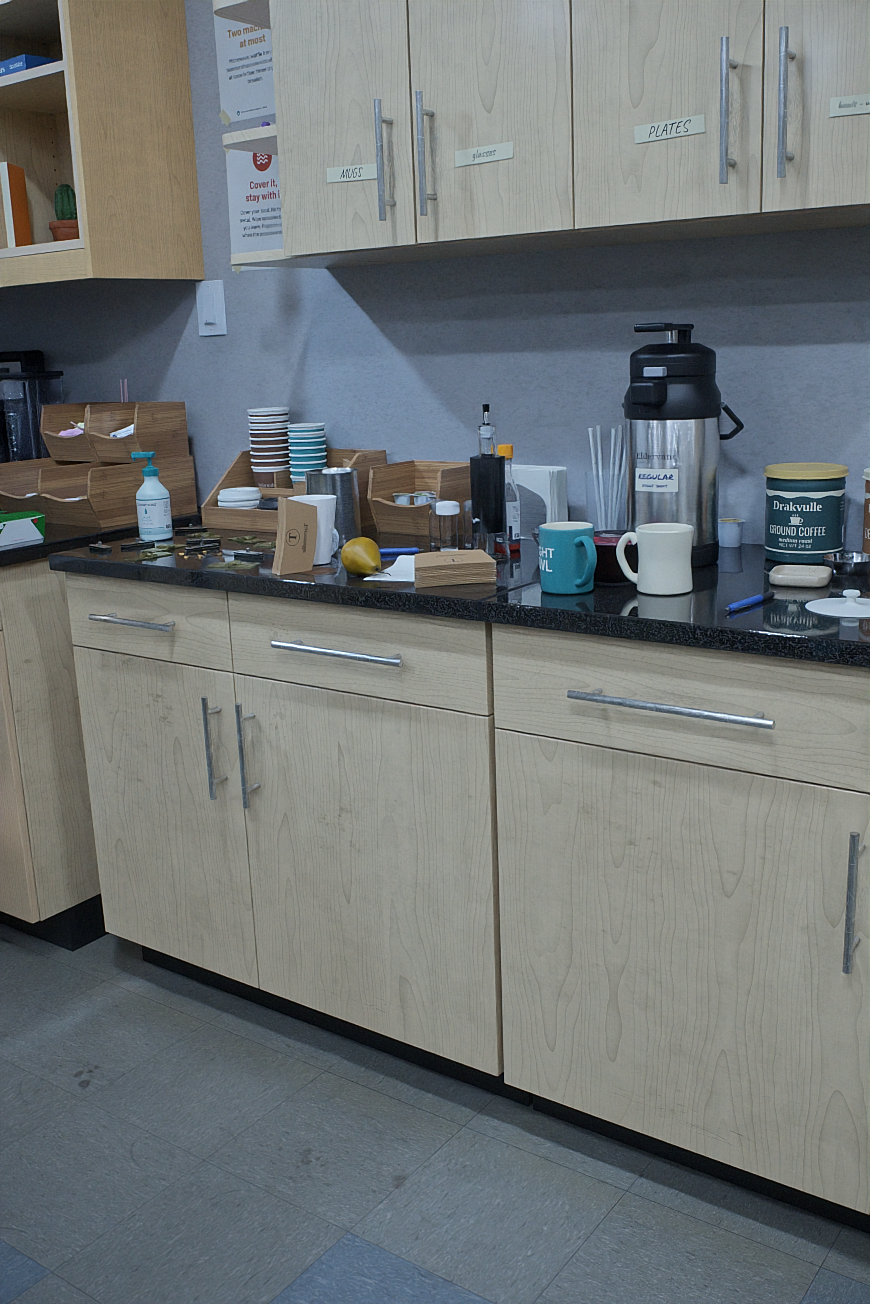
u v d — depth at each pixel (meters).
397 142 2.037
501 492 2.081
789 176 1.682
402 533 2.442
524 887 1.889
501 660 1.821
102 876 2.533
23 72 2.572
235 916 2.311
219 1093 2.179
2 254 2.720
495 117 1.922
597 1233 1.799
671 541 1.756
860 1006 1.605
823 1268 1.710
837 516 1.960
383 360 2.565
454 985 2.023
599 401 2.297
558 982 1.891
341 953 2.164
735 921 1.687
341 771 2.066
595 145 1.836
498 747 1.859
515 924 1.915
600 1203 1.863
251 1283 1.726
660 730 1.690
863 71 1.596
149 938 2.485
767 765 1.608
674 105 1.753
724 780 1.650
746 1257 1.738
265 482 2.671
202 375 2.879
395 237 2.081
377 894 2.080
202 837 2.317
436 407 2.514
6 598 2.475
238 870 2.277
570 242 2.111
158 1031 2.386
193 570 2.135
